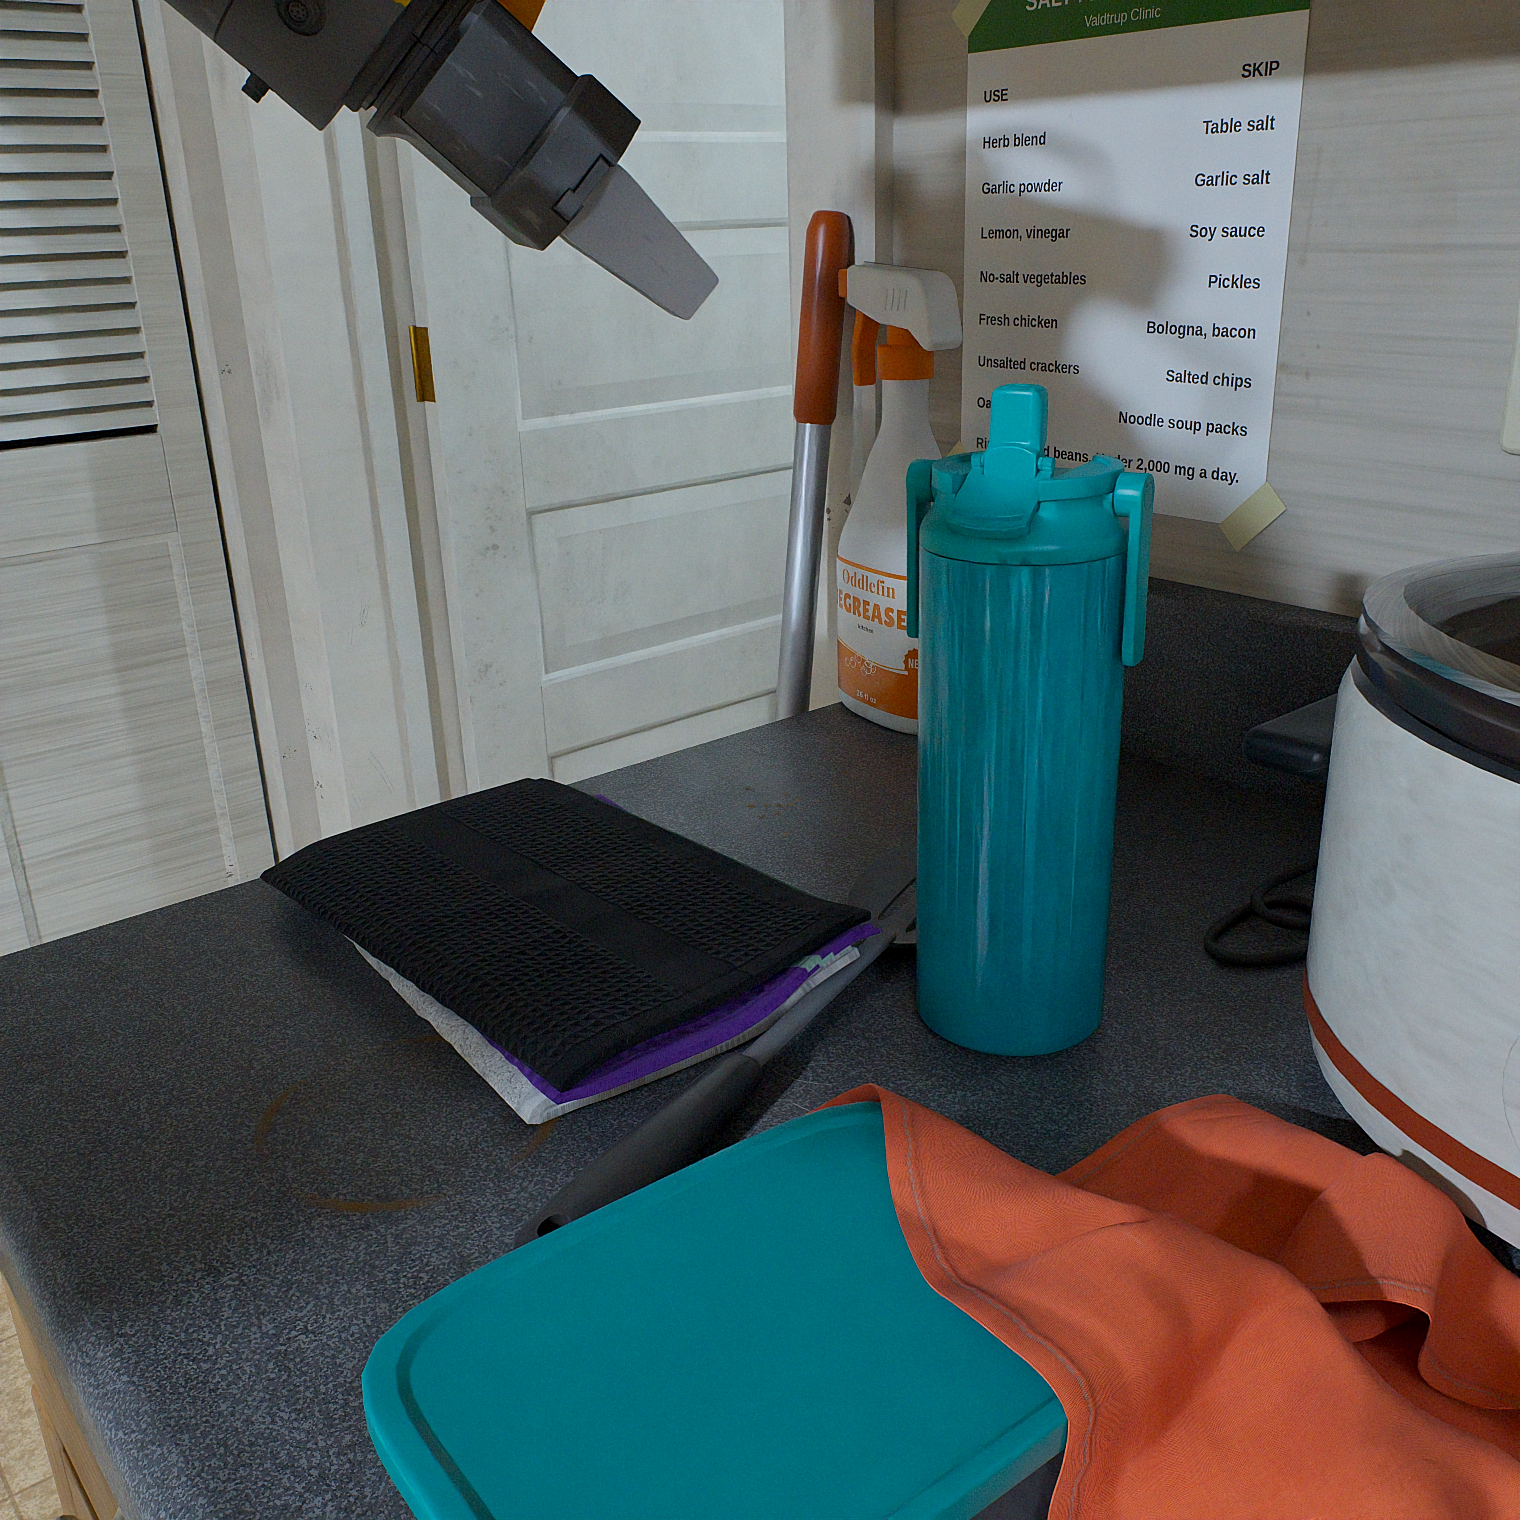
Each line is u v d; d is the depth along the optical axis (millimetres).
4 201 1629
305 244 1660
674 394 2004
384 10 465
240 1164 504
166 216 1717
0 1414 1606
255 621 1869
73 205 1669
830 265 910
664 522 2042
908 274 811
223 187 1703
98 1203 486
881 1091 413
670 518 2047
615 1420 315
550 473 1899
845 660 919
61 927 1864
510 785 765
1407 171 665
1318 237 705
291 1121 527
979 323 881
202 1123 528
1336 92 681
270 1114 530
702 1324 342
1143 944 632
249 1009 603
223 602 1878
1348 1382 333
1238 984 598
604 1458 306
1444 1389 390
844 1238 369
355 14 464
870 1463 303
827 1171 394
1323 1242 414
